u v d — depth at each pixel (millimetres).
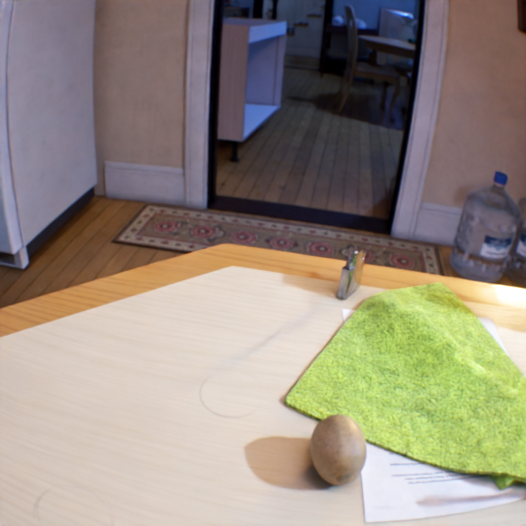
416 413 379
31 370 391
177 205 2391
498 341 473
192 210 2344
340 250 2113
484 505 297
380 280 562
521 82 1766
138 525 279
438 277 577
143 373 407
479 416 364
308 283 545
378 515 299
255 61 3517
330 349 446
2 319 445
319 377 414
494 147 1964
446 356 416
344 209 2491
